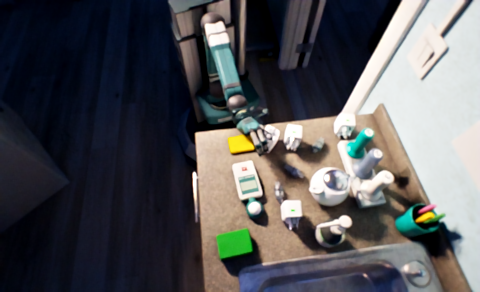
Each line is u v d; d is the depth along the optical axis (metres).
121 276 1.573
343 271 0.822
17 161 1.463
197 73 1.396
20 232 1.688
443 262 0.738
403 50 0.825
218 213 0.824
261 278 0.738
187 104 2.158
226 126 1.757
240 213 0.824
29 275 1.574
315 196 0.779
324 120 0.985
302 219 0.816
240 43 1.352
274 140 0.897
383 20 2.204
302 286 0.874
